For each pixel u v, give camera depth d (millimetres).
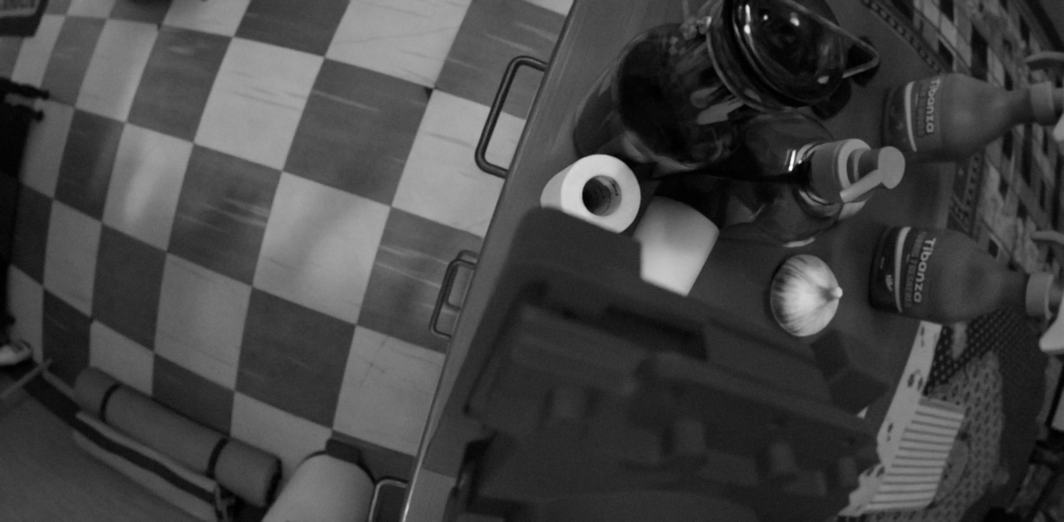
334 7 896
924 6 1123
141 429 838
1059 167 1415
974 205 1269
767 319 336
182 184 898
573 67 287
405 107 964
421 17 935
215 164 907
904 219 348
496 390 61
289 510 773
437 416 309
